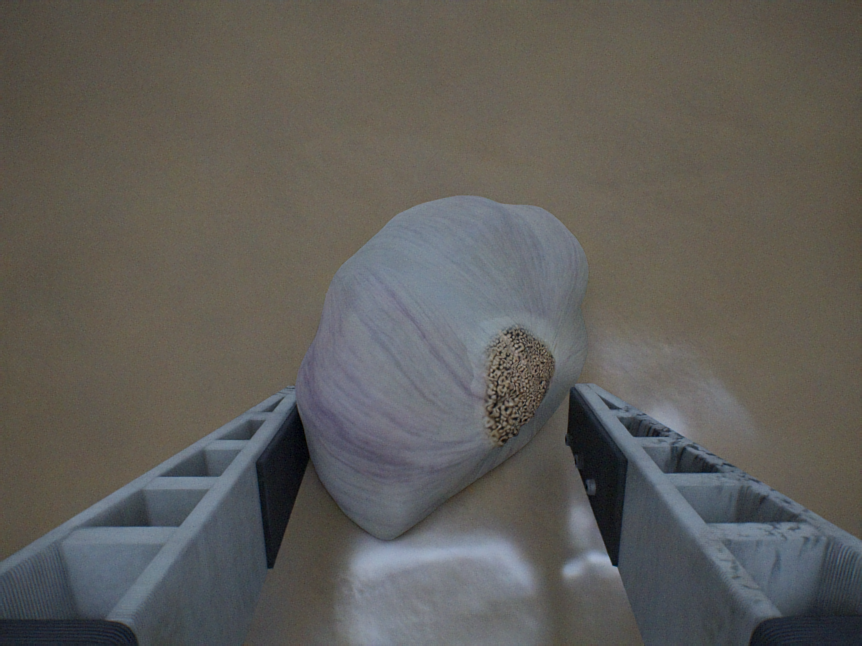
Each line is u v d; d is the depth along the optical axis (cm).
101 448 14.7
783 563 6.7
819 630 5.2
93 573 6.8
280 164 18.2
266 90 19.4
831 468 14.1
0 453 14.7
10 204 17.8
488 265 10.8
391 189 17.7
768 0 20.7
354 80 19.5
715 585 6.1
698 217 17.1
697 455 8.9
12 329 16.1
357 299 10.7
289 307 16.2
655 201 17.3
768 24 20.2
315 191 17.7
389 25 20.6
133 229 17.3
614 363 15.3
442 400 9.9
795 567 6.7
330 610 13.1
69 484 14.3
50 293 16.5
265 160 18.2
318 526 13.8
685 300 16.0
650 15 20.5
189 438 14.7
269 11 21.0
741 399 14.8
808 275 16.2
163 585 6.0
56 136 18.8
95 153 18.5
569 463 14.3
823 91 18.9
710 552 6.3
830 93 18.9
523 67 19.6
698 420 14.6
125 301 16.3
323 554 13.6
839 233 16.8
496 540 13.6
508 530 13.7
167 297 16.4
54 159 18.5
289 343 15.7
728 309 15.9
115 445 14.7
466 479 11.9
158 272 16.7
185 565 6.5
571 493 14.0
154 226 17.3
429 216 11.2
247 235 17.1
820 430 14.5
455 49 20.0
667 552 7.4
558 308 11.6
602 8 20.7
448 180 17.8
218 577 7.4
